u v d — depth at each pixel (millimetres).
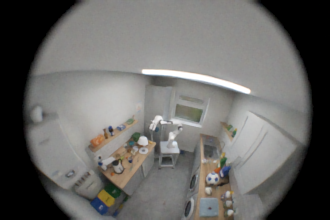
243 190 355
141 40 175
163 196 1238
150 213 818
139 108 1905
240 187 415
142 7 54
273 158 238
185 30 115
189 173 1891
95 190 656
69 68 303
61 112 400
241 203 373
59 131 280
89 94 713
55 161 196
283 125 317
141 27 111
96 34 95
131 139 1753
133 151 1383
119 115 1329
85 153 708
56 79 280
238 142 824
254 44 69
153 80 2197
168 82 2189
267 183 207
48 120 205
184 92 2307
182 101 2434
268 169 236
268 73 128
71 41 71
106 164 916
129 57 354
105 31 97
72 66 285
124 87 1281
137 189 1299
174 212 882
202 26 90
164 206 1008
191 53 245
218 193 726
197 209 548
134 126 1867
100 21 60
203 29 98
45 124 166
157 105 1969
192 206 710
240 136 820
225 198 564
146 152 1467
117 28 99
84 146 703
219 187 823
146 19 85
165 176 1765
